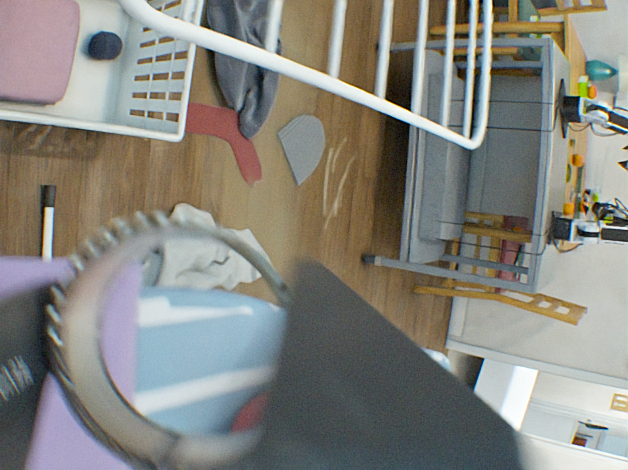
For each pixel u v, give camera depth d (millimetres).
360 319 71
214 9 1281
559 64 1611
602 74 2223
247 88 1445
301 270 110
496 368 3231
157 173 1260
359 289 2120
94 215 1129
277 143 1603
